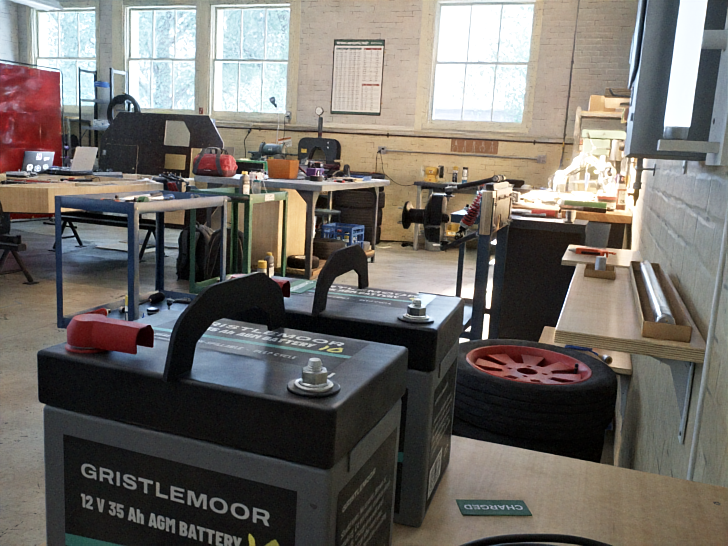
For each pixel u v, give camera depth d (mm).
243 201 4496
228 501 376
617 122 8119
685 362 993
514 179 8436
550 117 8365
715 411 797
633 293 1224
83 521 417
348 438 367
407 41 8819
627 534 555
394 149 9087
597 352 2438
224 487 376
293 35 9315
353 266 615
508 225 3434
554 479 644
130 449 396
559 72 8255
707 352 768
